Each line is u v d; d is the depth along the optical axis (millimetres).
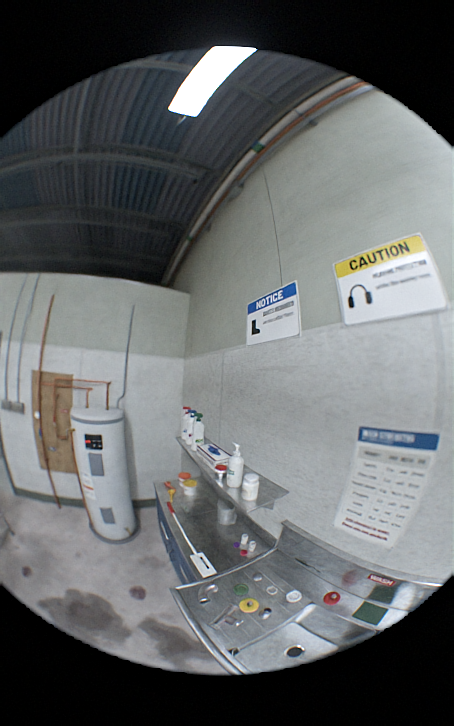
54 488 1145
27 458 1030
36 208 1355
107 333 1717
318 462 561
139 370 1882
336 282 564
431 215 151
